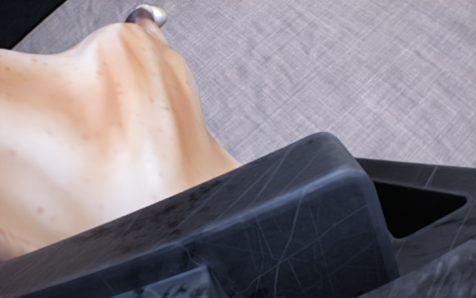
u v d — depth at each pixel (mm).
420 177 58
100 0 626
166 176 62
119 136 61
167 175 62
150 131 65
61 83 65
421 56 384
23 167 50
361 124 377
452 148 330
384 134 363
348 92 398
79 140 57
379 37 413
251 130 419
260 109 426
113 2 610
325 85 411
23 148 51
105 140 60
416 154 342
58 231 51
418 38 394
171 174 62
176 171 63
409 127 356
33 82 62
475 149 320
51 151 53
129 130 63
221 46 487
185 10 540
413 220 61
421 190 56
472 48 364
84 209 53
